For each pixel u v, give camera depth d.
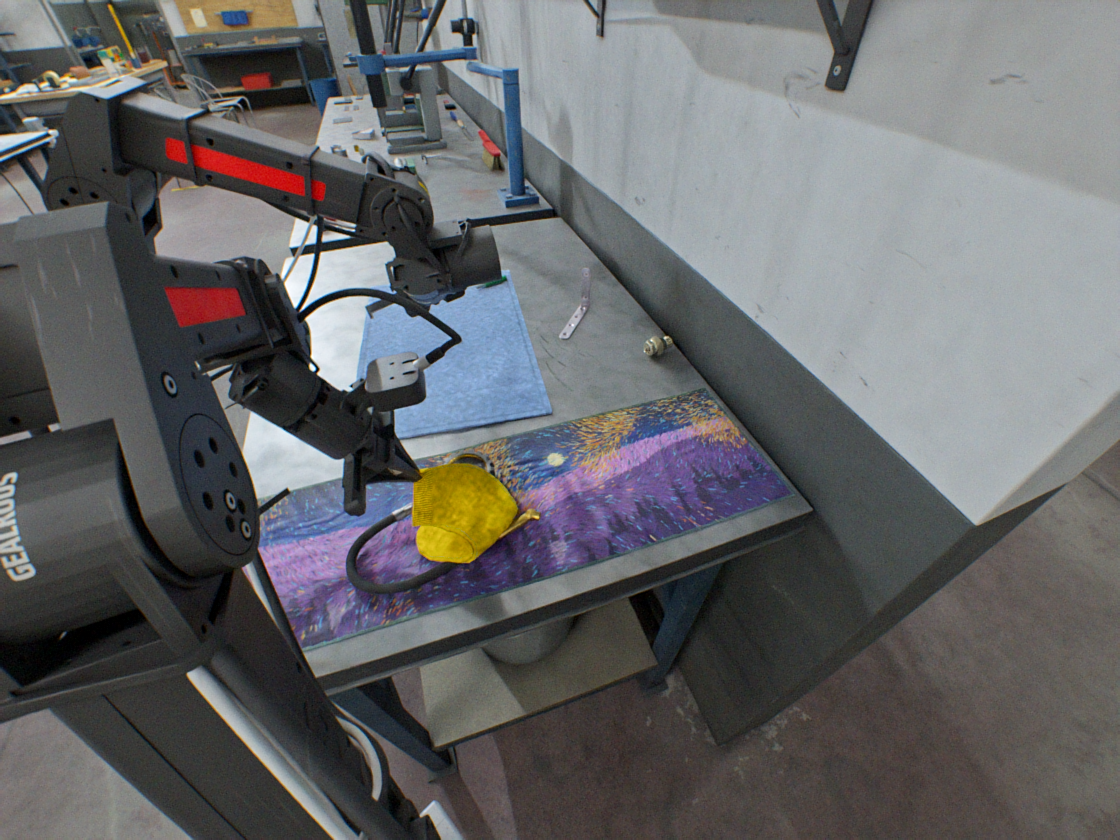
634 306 0.916
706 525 0.558
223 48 6.039
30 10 5.506
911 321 0.411
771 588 0.730
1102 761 1.042
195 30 6.224
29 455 0.114
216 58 6.524
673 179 0.725
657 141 0.740
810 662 0.670
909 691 1.173
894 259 0.412
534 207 1.298
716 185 0.629
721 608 0.913
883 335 0.443
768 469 0.621
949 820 0.973
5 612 0.107
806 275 0.519
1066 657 1.222
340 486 0.593
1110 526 1.537
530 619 0.499
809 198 0.486
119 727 0.135
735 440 0.659
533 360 0.781
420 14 2.623
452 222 0.503
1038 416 0.329
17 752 1.032
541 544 0.539
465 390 0.725
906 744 1.085
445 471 0.529
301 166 0.389
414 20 2.857
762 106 0.513
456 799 1.012
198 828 0.160
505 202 1.287
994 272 0.336
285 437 0.656
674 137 0.692
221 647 0.127
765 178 0.540
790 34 0.451
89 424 0.125
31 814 0.949
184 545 0.121
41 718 1.087
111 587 0.116
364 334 0.835
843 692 1.176
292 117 6.331
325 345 0.818
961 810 0.985
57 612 0.114
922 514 0.444
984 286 0.345
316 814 0.124
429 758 0.945
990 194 0.325
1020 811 0.979
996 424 0.360
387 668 0.466
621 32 0.755
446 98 2.579
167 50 9.183
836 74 0.410
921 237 0.383
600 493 0.592
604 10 0.788
